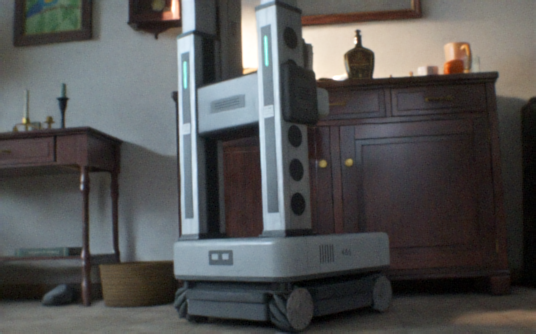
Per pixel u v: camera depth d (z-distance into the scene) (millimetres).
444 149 2412
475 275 2347
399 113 2443
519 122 2805
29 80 3104
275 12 1775
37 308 2525
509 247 2759
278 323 1690
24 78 3108
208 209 1983
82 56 3081
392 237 2404
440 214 2391
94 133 2671
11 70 3121
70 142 2620
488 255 2353
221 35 2104
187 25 2048
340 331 1689
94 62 3071
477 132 2401
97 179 3012
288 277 1678
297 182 1770
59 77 3085
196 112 1984
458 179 2395
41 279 2999
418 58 2886
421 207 2402
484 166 2386
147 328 1882
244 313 1753
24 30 3112
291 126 1775
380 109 2453
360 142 2458
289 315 1668
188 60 2009
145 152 2996
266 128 1772
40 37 3084
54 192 3032
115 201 2934
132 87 3035
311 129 2478
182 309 1934
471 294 2430
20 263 3019
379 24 2922
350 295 1875
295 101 1768
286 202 1728
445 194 2396
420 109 2432
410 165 2422
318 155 2465
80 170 2868
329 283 1864
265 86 1782
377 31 2920
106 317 2178
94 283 2957
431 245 2384
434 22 2893
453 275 2357
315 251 1758
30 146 2635
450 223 2383
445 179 2401
